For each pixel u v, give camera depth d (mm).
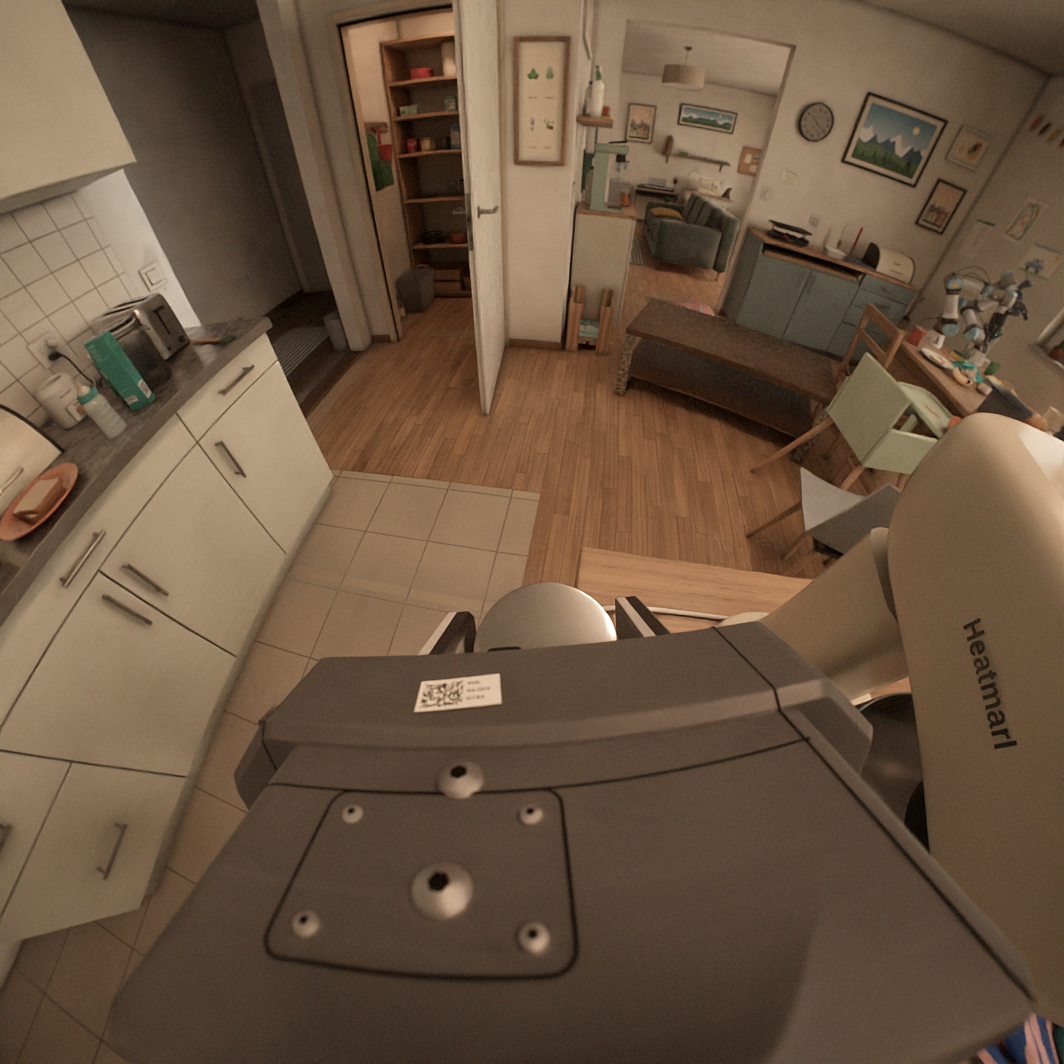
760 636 63
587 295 2540
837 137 1713
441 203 2732
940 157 1544
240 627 1172
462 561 1551
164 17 1140
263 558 1268
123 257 840
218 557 1048
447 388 2263
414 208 2644
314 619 1386
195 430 886
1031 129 1133
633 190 5410
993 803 92
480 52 896
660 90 3981
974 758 107
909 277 2098
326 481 1612
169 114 1501
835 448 1895
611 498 1751
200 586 982
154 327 798
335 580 1489
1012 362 1606
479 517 1680
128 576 732
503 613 120
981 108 1220
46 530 510
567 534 1632
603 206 2033
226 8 1262
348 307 2310
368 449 1943
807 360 1831
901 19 1052
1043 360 1392
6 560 465
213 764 1036
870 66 1304
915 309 2450
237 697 1185
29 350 653
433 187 2616
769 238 2234
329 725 51
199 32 1377
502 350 2461
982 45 980
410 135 2210
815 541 1107
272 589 1417
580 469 1856
